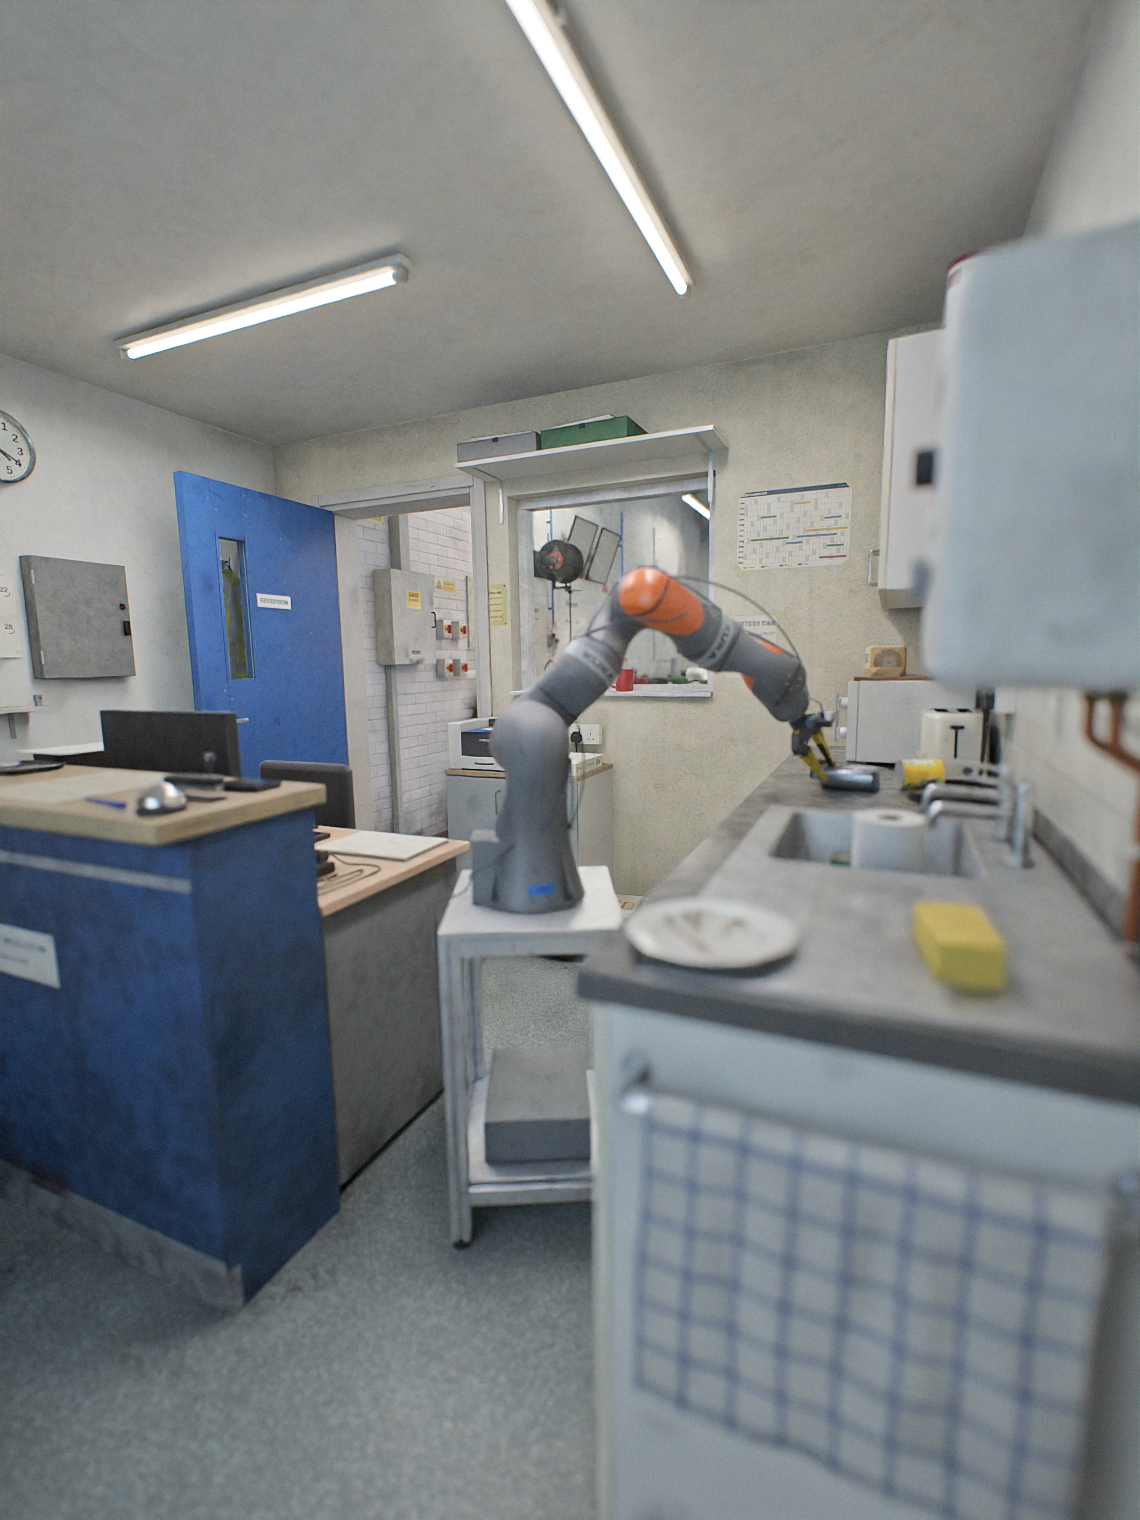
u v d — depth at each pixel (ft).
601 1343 2.829
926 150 5.268
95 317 7.581
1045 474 2.056
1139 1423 2.063
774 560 9.017
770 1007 2.328
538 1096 5.366
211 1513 3.444
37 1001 4.880
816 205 5.889
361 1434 3.787
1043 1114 2.056
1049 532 2.071
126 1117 4.631
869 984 2.399
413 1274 4.774
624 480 9.678
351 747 12.588
